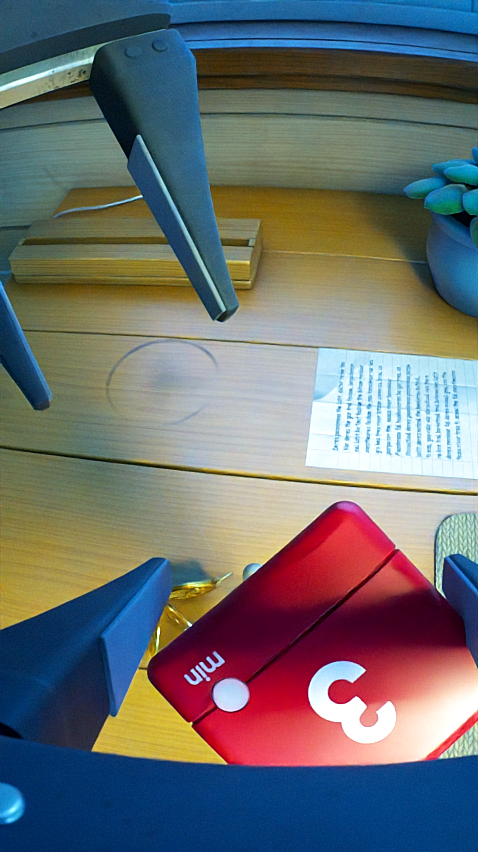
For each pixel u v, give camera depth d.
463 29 0.587
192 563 0.411
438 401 0.494
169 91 0.142
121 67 0.137
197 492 0.448
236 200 0.700
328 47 0.536
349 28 0.589
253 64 0.557
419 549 0.411
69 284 0.613
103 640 0.093
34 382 0.126
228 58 0.554
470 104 0.591
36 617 0.098
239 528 0.428
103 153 0.705
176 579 0.403
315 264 0.614
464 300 0.539
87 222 0.625
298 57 0.544
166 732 0.334
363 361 0.525
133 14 0.138
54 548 0.419
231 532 0.426
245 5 0.604
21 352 0.125
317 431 0.479
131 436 0.483
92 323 0.571
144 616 0.119
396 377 0.512
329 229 0.654
